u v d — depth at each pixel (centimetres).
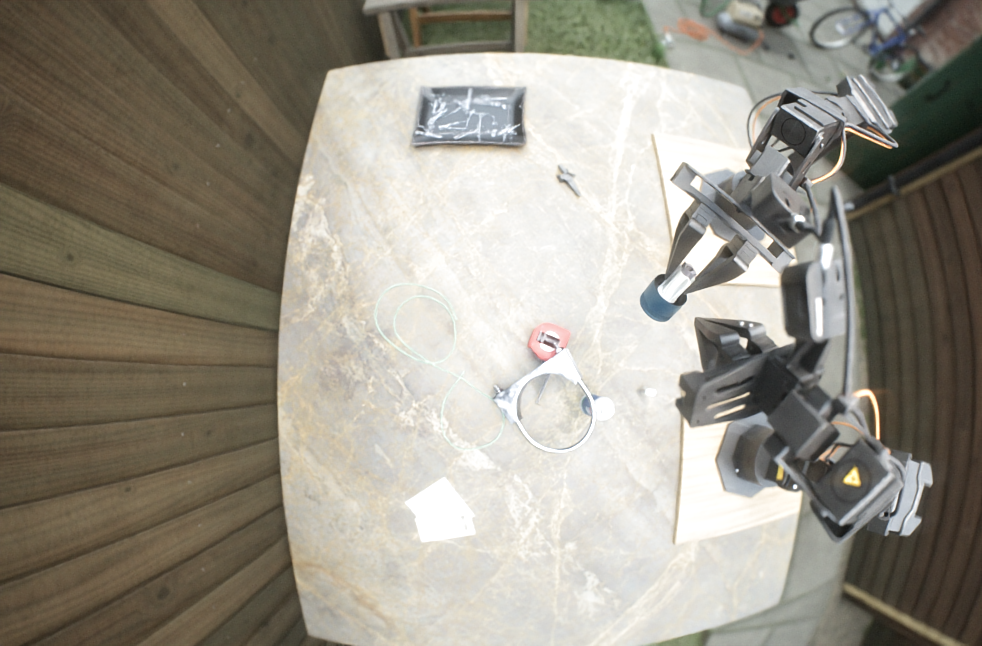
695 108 75.6
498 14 147.8
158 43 31.1
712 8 179.9
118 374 34.3
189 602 37.5
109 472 29.9
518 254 70.1
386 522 63.3
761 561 60.5
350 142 74.1
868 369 143.4
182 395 48.9
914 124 90.0
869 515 13.3
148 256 39.2
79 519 21.8
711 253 68.8
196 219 51.8
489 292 69.1
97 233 28.6
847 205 144.9
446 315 68.6
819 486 14.6
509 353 67.6
